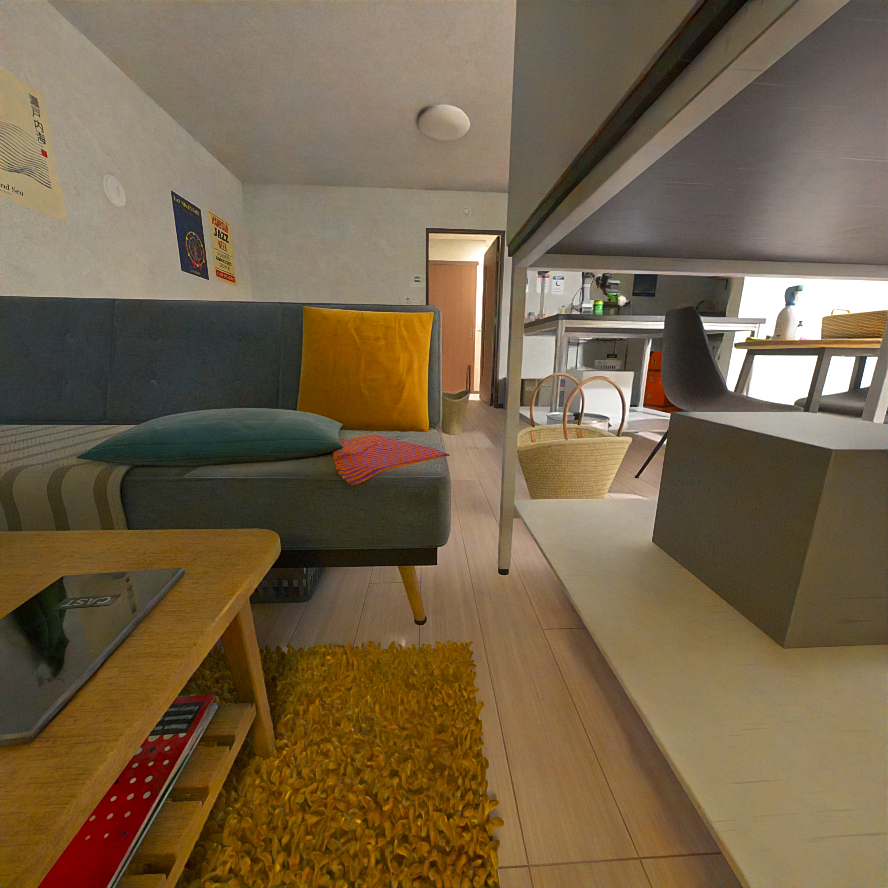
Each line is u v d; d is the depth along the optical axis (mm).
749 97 372
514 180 883
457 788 560
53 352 1288
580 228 760
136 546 509
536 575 1148
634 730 675
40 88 1945
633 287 4530
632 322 2073
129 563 468
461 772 581
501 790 579
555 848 512
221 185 3668
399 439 1154
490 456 2494
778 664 532
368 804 540
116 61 2384
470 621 946
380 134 3136
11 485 756
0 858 195
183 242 3092
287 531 816
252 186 4070
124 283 2488
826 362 1455
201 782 449
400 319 1277
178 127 3030
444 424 3137
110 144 2377
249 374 1322
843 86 356
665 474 832
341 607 991
